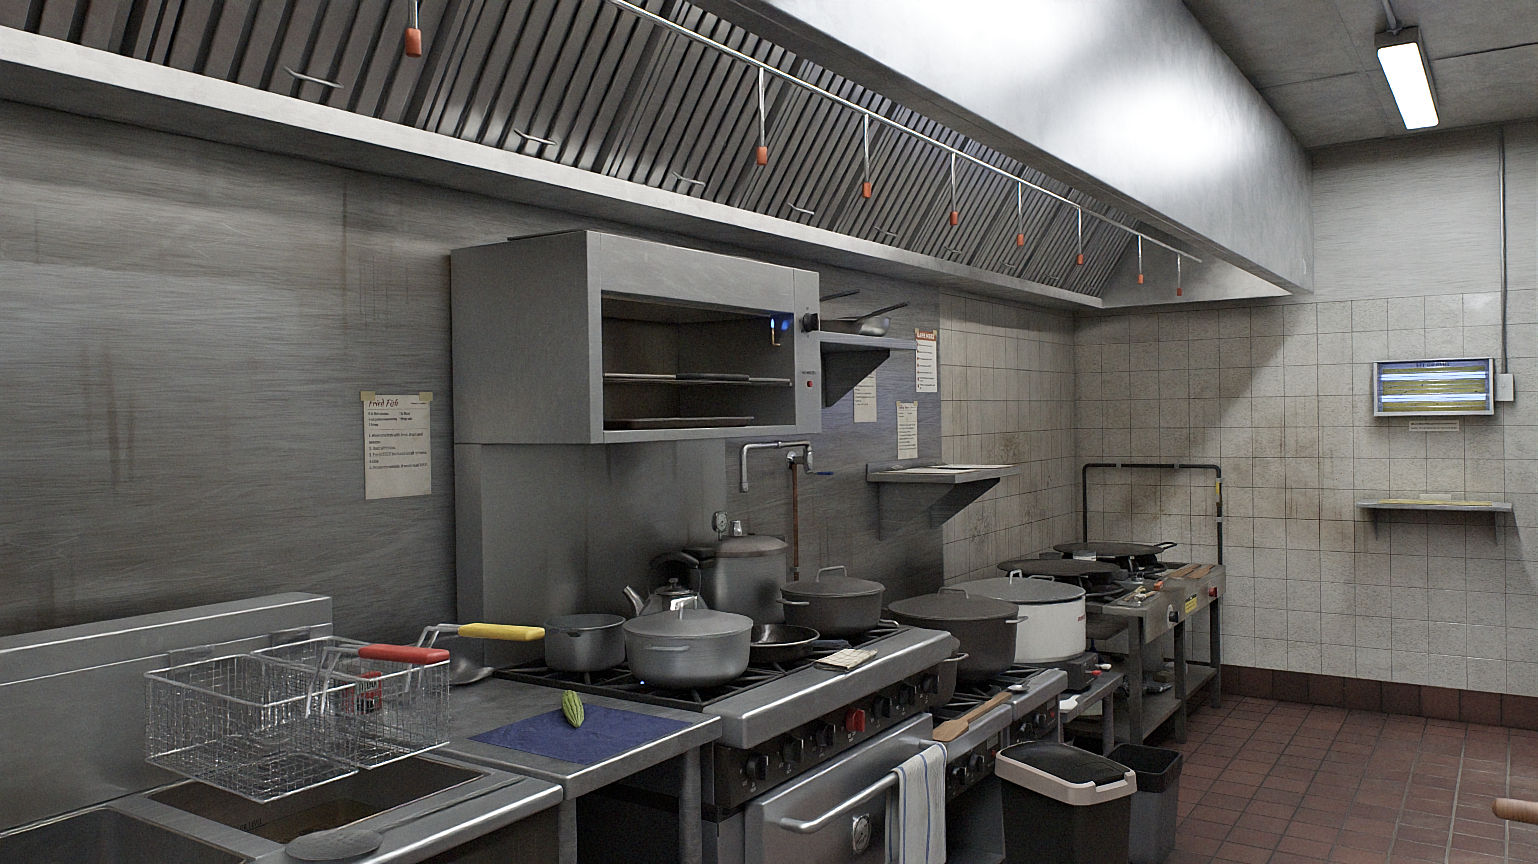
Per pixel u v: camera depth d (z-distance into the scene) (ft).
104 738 5.477
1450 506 16.180
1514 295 16.419
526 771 5.887
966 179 13.182
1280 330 18.192
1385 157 17.317
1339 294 17.704
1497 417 16.560
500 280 7.960
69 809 5.342
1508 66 13.599
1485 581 16.677
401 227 7.953
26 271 5.947
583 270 7.512
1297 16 11.735
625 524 9.407
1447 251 16.879
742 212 10.216
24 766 5.183
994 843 10.805
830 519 12.878
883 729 8.570
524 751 6.166
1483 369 16.583
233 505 6.893
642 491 9.594
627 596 9.063
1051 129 7.526
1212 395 18.796
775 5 4.721
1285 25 12.006
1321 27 12.092
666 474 9.867
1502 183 16.406
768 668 8.655
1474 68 13.657
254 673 6.130
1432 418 17.023
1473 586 16.762
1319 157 17.832
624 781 7.382
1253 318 18.418
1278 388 18.223
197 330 6.715
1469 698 16.814
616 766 6.032
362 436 7.668
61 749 5.315
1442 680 17.005
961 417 15.989
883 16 5.530
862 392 13.519
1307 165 16.840
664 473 9.844
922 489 13.509
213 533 6.786
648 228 10.251
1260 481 18.399
